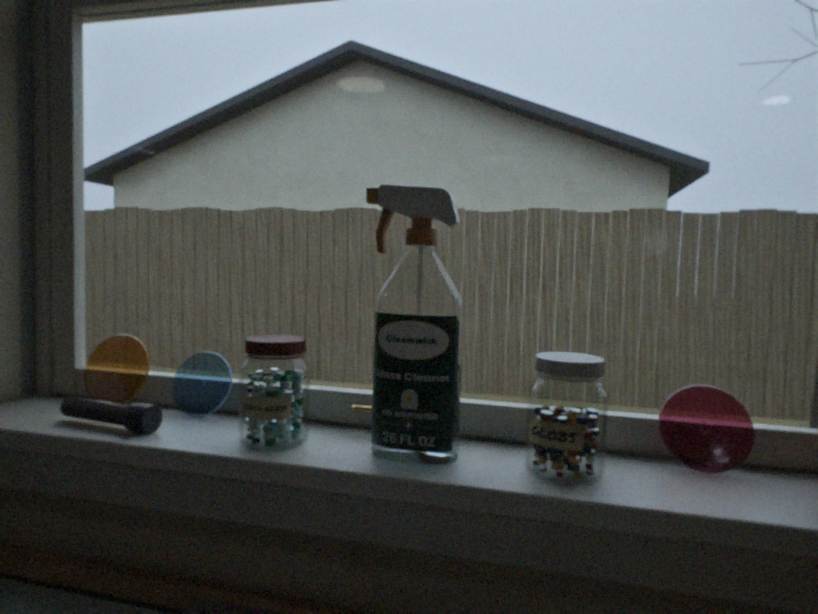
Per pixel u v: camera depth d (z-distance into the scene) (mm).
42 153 768
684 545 483
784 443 567
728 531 450
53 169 770
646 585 493
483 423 642
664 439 595
